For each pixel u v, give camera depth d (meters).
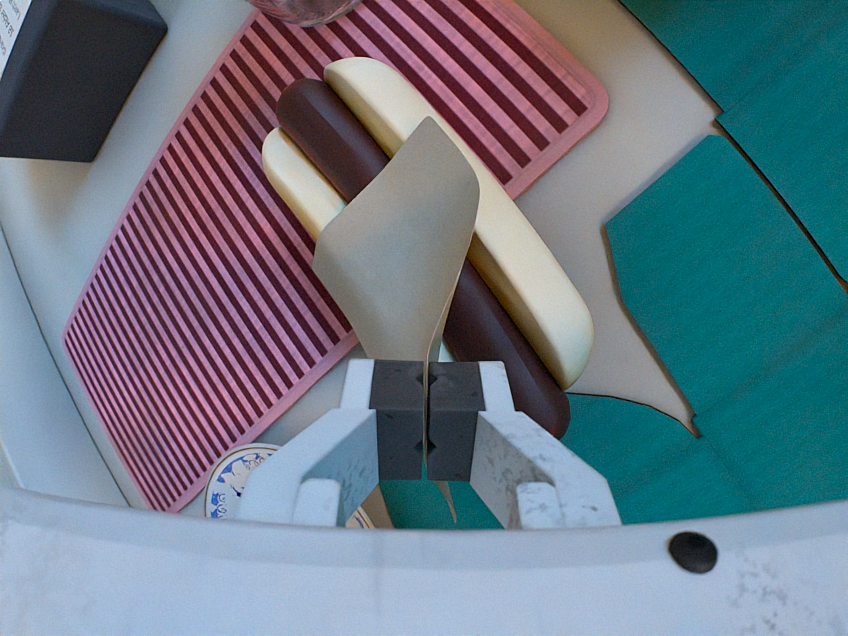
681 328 0.166
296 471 0.071
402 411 0.086
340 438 0.078
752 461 0.160
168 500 0.304
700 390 0.166
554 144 0.176
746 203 0.151
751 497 0.161
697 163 0.156
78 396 0.345
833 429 0.145
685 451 0.171
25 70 0.210
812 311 0.145
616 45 0.164
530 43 0.173
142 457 0.310
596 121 0.168
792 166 0.142
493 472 0.085
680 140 0.160
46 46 0.208
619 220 0.171
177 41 0.254
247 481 0.069
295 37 0.216
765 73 0.141
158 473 0.304
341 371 0.233
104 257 0.300
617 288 0.177
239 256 0.246
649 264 0.168
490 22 0.178
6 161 0.367
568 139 0.173
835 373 0.144
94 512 0.054
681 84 0.156
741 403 0.160
